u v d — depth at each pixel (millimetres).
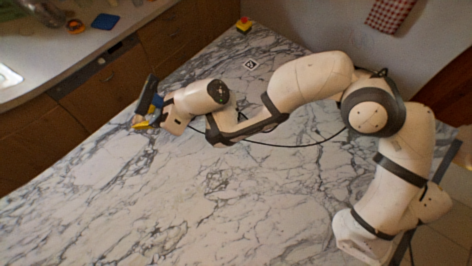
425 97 2030
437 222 1740
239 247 929
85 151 1126
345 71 522
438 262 1629
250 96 1269
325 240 938
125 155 1115
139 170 1079
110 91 1597
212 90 608
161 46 1724
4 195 1462
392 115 471
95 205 1008
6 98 1161
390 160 564
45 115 1345
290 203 1005
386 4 1403
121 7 1491
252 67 1364
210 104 616
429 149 527
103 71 1474
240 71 1351
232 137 671
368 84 504
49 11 1462
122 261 909
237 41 1463
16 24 1395
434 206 619
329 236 944
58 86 1309
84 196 1026
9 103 1165
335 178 1054
